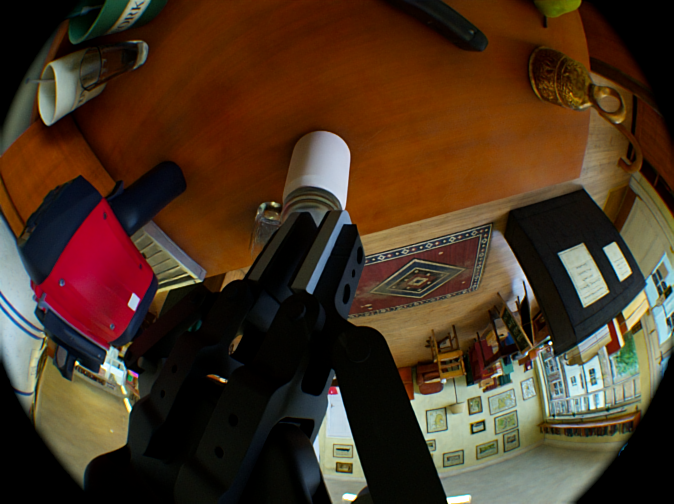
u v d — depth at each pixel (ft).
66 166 0.377
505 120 0.519
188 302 0.220
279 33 0.388
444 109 0.538
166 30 0.291
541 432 7.268
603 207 3.515
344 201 0.492
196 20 0.301
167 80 0.429
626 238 3.009
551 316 2.822
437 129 0.591
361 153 0.675
